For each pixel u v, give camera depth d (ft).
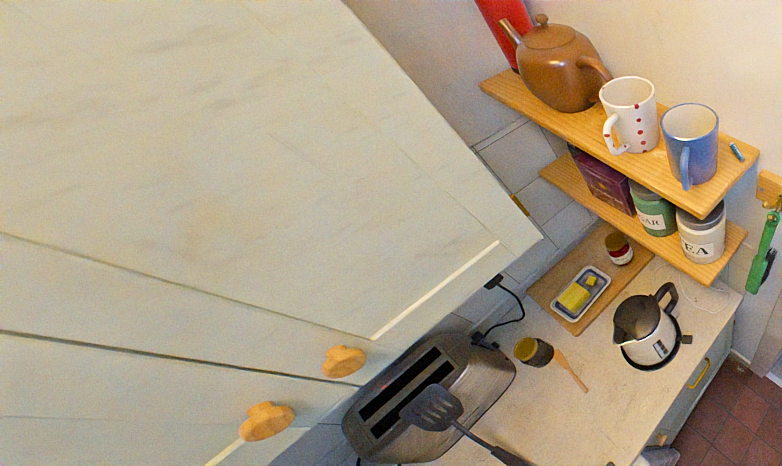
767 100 1.531
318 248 1.089
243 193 0.902
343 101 0.977
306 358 1.190
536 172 2.871
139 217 0.786
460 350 2.504
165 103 0.746
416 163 1.190
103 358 0.825
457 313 2.879
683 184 1.411
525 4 2.140
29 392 0.762
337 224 1.101
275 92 0.866
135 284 0.813
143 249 0.812
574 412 2.802
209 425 1.071
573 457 2.619
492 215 1.541
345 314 1.247
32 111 0.636
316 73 0.898
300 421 1.272
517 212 1.650
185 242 0.860
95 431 0.883
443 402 2.344
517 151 2.629
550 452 2.636
